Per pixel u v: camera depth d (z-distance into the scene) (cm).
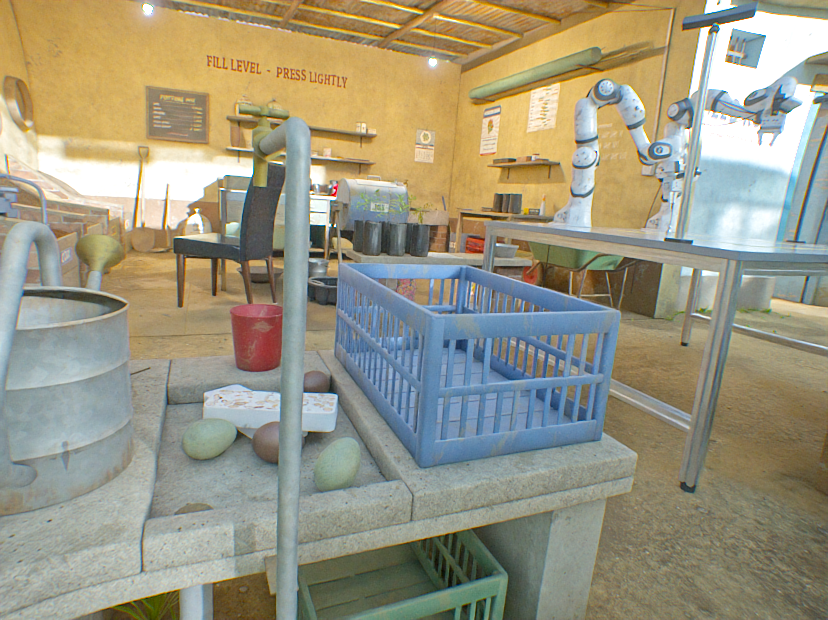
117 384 59.3
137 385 88.8
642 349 309.7
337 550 59.4
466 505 65.6
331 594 100.5
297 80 627.3
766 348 334.7
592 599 105.1
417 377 68.6
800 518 142.2
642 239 162.2
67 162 551.4
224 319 306.7
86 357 54.5
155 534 51.3
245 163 623.9
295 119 41.5
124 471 62.0
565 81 504.1
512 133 591.4
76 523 52.1
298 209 41.5
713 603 107.5
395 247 311.5
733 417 210.6
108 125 559.2
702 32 365.6
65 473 54.8
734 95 414.6
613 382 178.8
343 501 59.6
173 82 575.3
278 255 631.4
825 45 439.7
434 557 105.2
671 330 369.4
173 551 51.6
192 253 316.7
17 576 46.6
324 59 634.4
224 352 247.3
